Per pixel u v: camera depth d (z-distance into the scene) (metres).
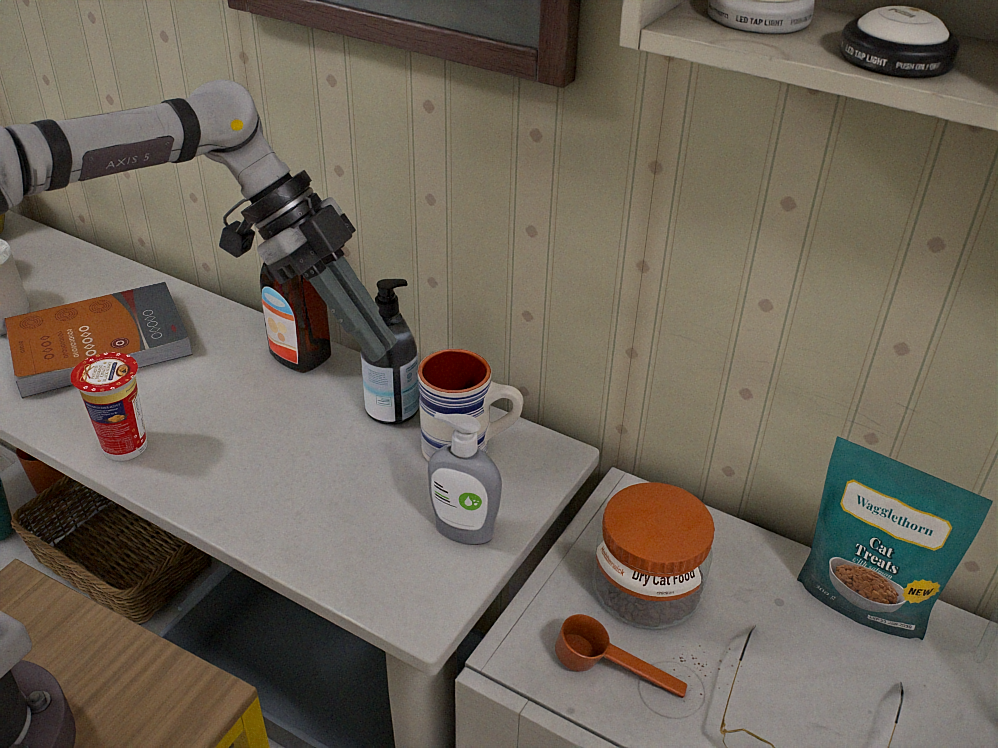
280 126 1.168
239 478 1.094
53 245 1.481
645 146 0.927
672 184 0.933
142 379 1.230
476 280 1.132
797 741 0.873
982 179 0.782
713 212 0.926
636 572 0.928
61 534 1.631
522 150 1.003
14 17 1.326
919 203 0.819
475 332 1.177
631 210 0.973
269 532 1.032
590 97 0.930
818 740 0.874
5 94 1.432
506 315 1.136
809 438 1.003
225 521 1.043
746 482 1.078
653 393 1.082
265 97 1.155
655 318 1.027
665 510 0.960
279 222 0.868
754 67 0.690
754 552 1.050
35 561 1.597
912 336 0.885
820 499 1.037
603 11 0.878
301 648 1.473
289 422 1.171
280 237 0.863
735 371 1.008
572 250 1.037
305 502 1.067
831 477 0.928
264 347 1.288
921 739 0.876
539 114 0.970
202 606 1.445
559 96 0.947
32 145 0.731
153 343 1.244
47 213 1.541
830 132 0.827
